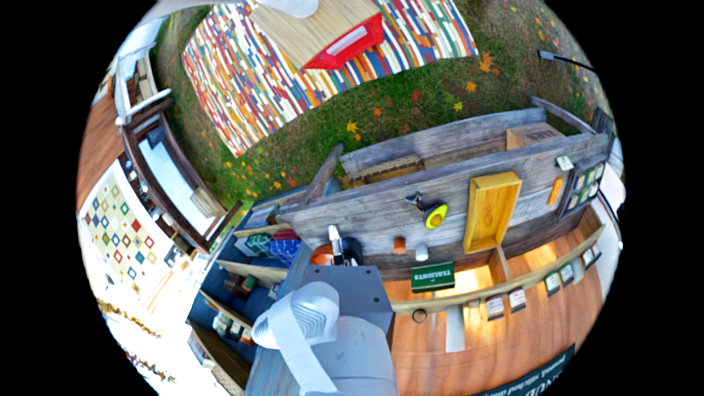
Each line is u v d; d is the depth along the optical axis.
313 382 0.056
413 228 0.541
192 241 1.230
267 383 0.348
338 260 0.254
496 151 0.756
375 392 0.051
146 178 0.771
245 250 1.445
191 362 0.553
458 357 0.417
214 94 1.010
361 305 0.138
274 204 1.593
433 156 0.895
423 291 0.635
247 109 1.100
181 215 1.153
